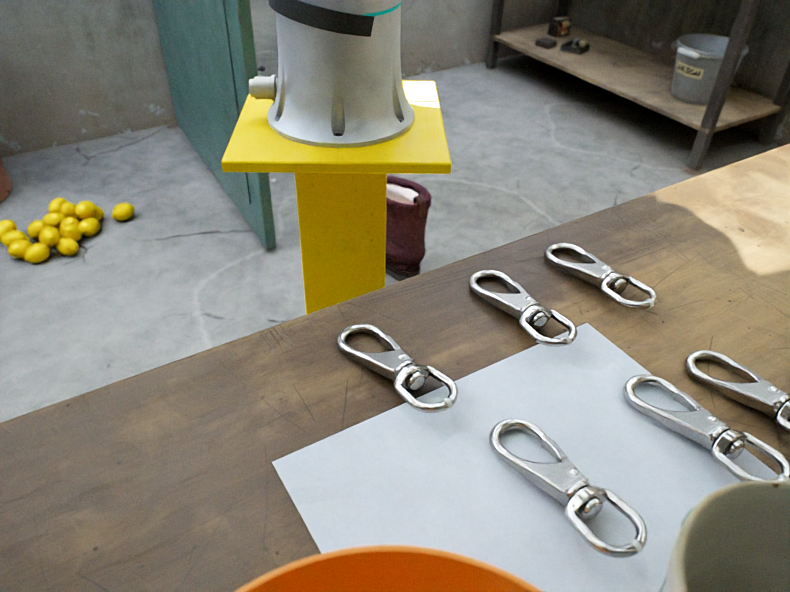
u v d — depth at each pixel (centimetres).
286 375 36.2
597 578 27.1
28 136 245.7
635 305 39.8
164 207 218.7
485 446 32.4
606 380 36.3
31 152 248.6
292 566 19.5
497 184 236.4
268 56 341.5
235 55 167.2
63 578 26.7
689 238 48.2
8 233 194.6
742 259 46.2
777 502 19.6
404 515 29.3
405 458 31.8
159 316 174.2
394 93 66.5
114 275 188.2
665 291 43.0
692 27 284.0
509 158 253.2
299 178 70.0
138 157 247.2
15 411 147.1
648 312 41.2
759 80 266.1
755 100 261.2
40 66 235.2
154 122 267.9
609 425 33.7
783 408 33.2
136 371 157.9
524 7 336.3
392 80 65.5
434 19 311.7
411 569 20.4
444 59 327.5
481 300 41.8
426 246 203.5
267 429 33.1
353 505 29.6
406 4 299.5
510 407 34.5
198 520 29.0
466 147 260.1
